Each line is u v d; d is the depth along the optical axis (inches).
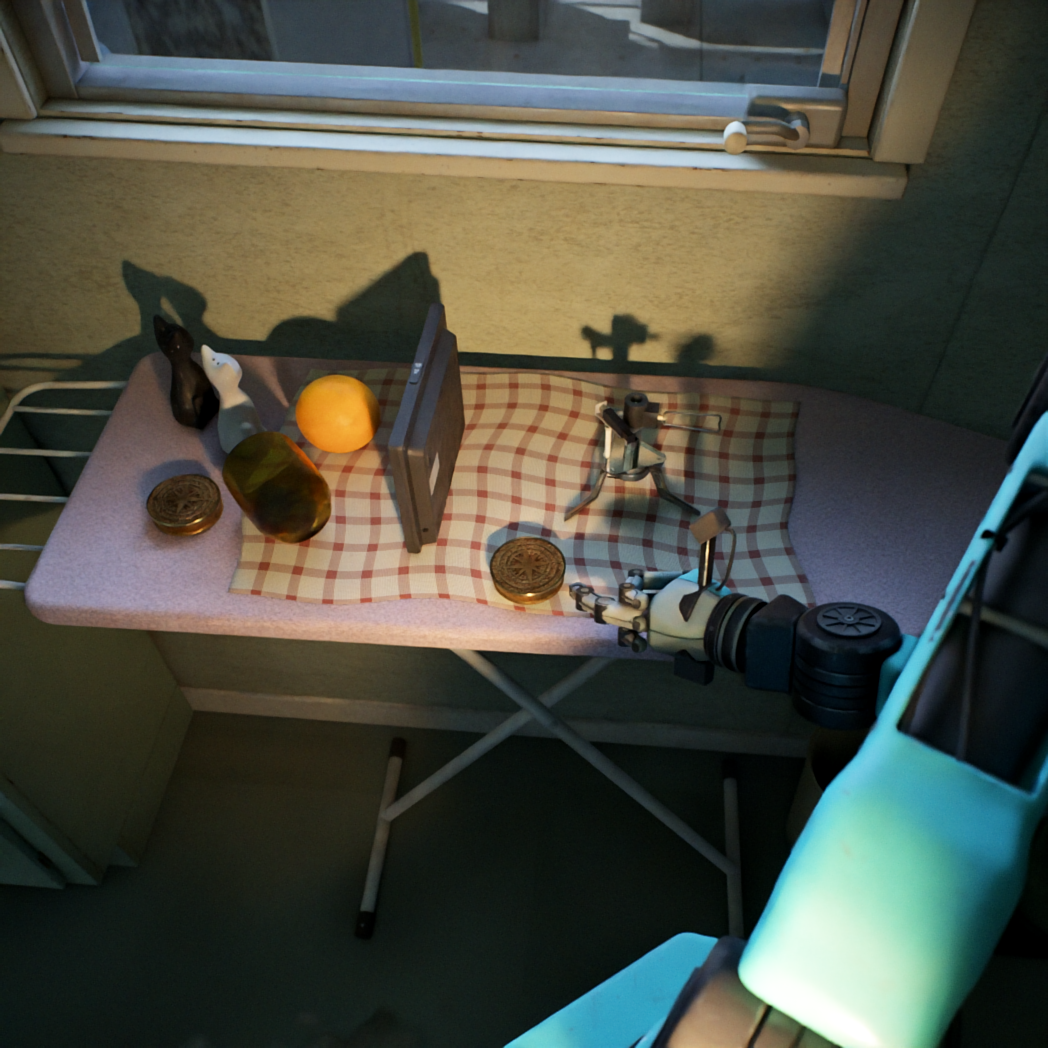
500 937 61.85
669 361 42.43
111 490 36.62
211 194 37.77
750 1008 15.90
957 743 16.47
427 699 68.25
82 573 34.22
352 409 35.60
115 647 59.21
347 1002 59.42
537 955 61.19
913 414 39.42
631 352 42.21
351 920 62.44
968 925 15.09
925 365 41.44
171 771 68.52
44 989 59.77
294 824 66.36
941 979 15.08
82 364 45.50
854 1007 15.41
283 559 34.62
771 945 15.95
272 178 37.00
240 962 60.82
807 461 37.77
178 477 36.15
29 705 50.62
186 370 36.98
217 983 60.05
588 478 37.09
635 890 63.74
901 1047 15.16
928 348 40.73
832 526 35.76
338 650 64.00
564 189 36.35
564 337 41.87
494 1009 59.23
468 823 66.48
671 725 67.97
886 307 39.29
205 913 62.65
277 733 70.58
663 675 63.09
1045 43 30.93
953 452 38.12
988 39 30.97
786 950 15.82
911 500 36.57
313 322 42.37
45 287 42.07
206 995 59.62
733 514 36.04
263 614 33.22
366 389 36.24
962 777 15.90
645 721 68.14
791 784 68.39
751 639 27.17
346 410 35.52
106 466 37.38
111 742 59.60
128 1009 59.10
